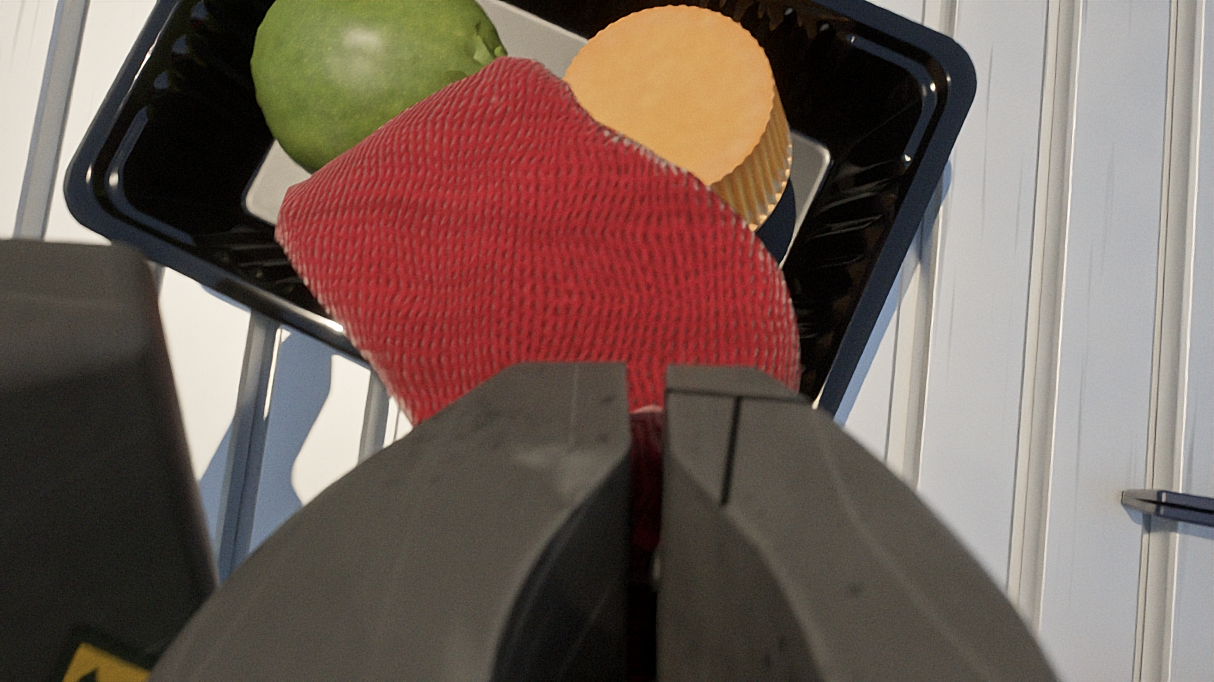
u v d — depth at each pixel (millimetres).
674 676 96
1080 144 256
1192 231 254
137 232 210
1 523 76
